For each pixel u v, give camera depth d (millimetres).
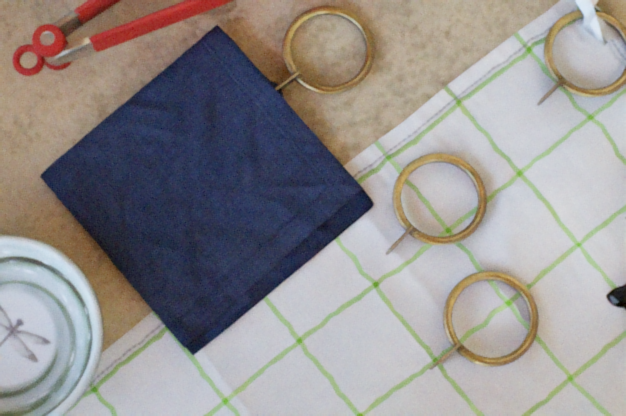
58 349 624
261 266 636
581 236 645
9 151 649
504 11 665
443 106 655
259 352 633
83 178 639
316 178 644
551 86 658
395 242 633
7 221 643
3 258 626
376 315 637
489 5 666
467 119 654
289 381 631
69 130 652
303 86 652
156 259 636
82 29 661
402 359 633
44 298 628
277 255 637
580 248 644
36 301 628
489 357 629
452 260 642
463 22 664
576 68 659
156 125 646
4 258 626
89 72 657
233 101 649
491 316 637
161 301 630
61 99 654
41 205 645
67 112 653
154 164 644
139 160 644
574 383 631
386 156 650
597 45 660
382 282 640
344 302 638
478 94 657
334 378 631
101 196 640
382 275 640
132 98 647
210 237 638
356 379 631
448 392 631
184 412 627
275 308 637
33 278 628
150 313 635
